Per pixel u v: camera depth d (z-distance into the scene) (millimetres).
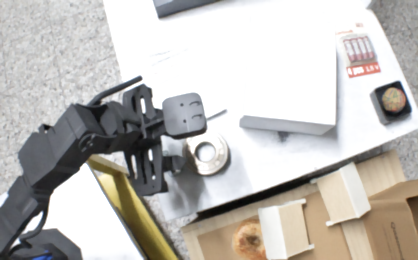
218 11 713
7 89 1660
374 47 695
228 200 639
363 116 666
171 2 666
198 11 714
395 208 580
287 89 585
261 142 659
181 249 1502
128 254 859
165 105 426
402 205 550
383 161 767
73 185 895
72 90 1651
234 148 657
